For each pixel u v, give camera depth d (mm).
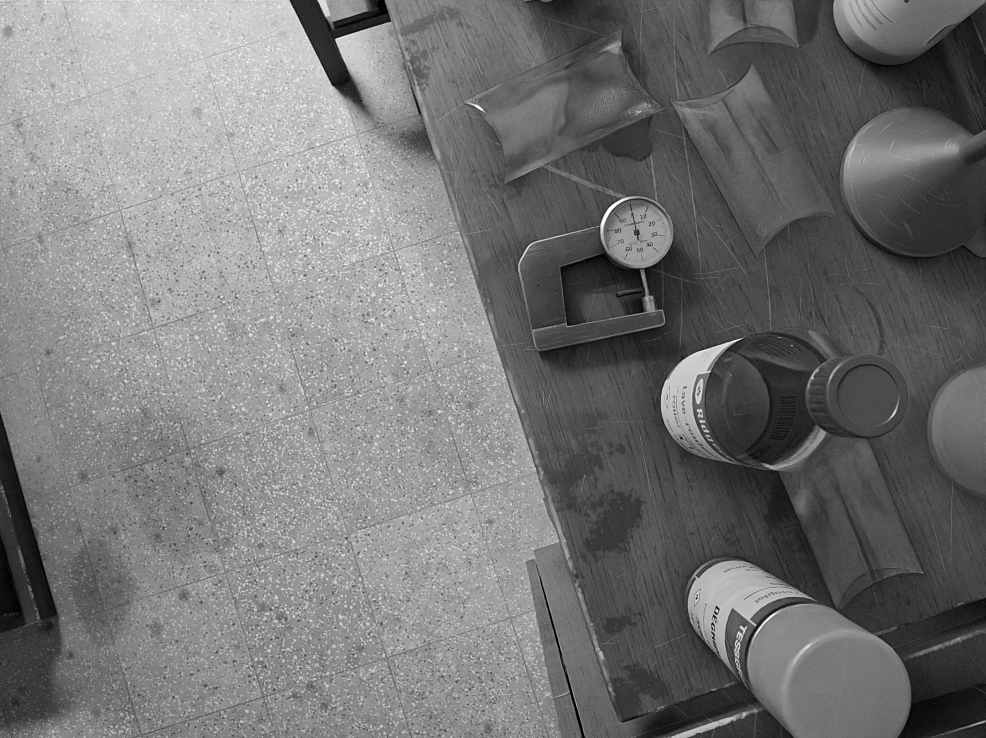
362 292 1498
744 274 561
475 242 563
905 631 608
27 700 1447
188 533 1468
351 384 1487
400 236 1505
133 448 1478
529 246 551
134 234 1505
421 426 1482
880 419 311
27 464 1476
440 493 1473
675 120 569
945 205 520
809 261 562
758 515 550
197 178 1512
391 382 1487
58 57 1528
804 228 564
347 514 1471
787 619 393
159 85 1525
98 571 1463
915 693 542
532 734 1444
